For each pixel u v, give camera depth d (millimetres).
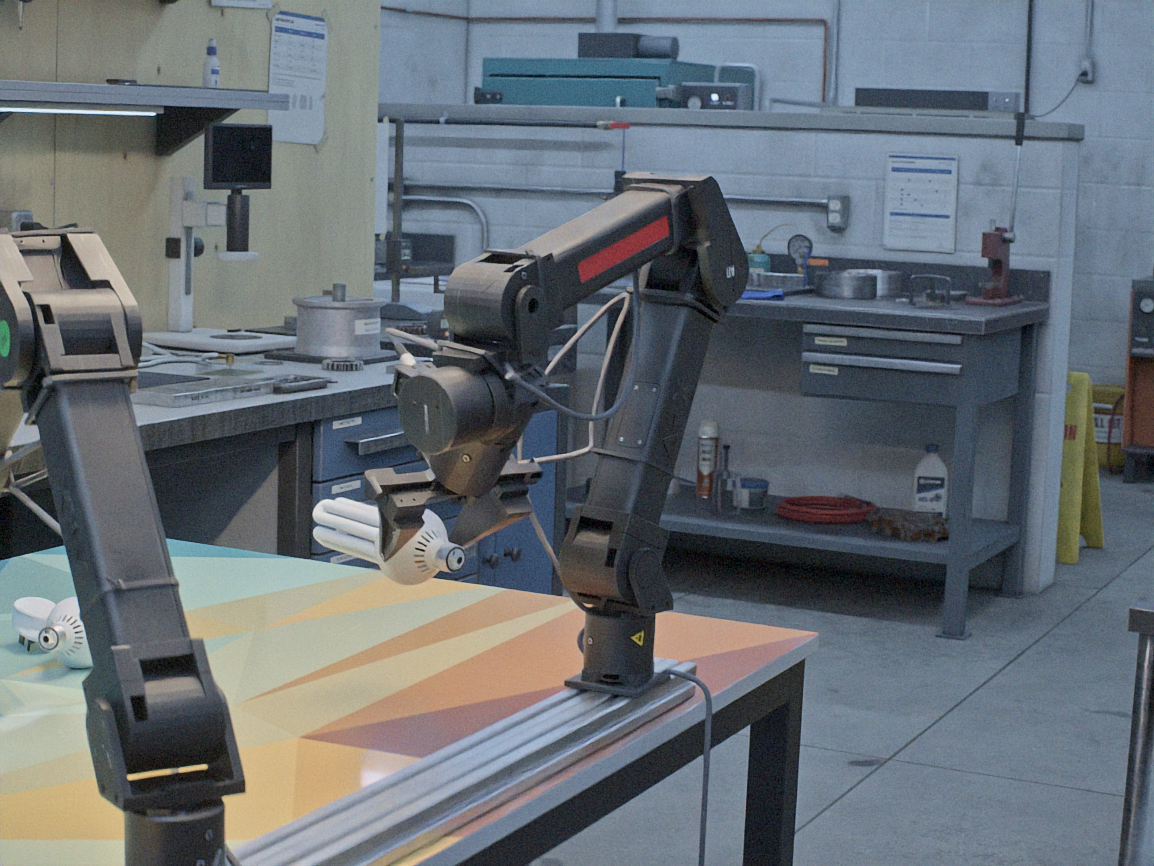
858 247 6286
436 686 1853
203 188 3858
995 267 5936
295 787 1547
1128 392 8297
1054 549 6255
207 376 3512
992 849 3824
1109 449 8426
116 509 1245
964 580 5525
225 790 1205
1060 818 4012
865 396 5597
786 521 6012
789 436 6458
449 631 2065
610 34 9180
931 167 6140
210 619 2080
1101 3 8821
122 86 3562
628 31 9933
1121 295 8914
